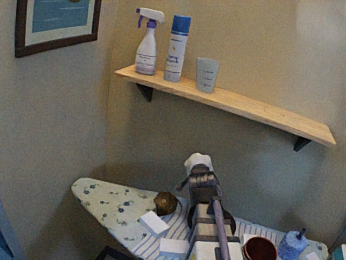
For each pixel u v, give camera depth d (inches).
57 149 32.31
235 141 35.33
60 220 37.20
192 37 31.98
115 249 59.54
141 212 34.44
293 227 36.75
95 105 38.20
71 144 35.19
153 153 41.85
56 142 31.69
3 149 22.75
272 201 36.55
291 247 27.77
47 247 34.87
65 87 30.13
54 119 29.99
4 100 21.25
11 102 22.27
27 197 28.29
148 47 30.89
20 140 25.06
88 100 35.99
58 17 24.01
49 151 30.74
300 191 33.98
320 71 26.90
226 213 34.35
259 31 28.29
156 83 30.09
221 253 15.37
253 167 35.72
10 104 22.21
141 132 41.15
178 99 36.33
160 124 39.14
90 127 38.79
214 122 35.51
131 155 43.94
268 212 37.58
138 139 41.95
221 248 15.67
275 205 36.60
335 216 32.81
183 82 32.16
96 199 34.93
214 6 29.19
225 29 29.89
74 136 35.36
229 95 30.82
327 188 31.92
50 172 32.03
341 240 33.72
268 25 27.52
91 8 28.54
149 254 28.17
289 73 28.76
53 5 22.52
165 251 27.73
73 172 37.68
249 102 29.92
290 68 28.47
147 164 43.29
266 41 28.43
